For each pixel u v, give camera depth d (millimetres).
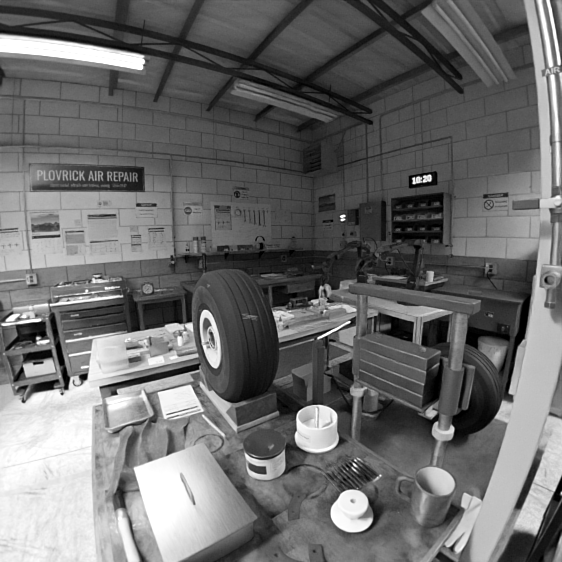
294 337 1410
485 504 451
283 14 1752
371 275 3409
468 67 2223
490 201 2330
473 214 2485
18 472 1245
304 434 678
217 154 3368
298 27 1926
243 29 1924
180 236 3245
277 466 584
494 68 1746
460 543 627
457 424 1081
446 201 2573
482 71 1796
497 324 1984
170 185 3084
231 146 3461
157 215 3044
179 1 1530
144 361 1053
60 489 1202
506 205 2217
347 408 1429
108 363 982
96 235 2679
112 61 1618
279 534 444
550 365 364
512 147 2084
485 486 827
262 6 1660
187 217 3265
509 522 665
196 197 3294
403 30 1875
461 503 772
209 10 1657
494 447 1016
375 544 413
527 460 391
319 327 1507
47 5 1280
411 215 2985
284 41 2081
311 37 2051
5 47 1190
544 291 367
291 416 837
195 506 439
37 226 2312
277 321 1625
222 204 3479
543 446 959
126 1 1437
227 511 433
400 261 3236
